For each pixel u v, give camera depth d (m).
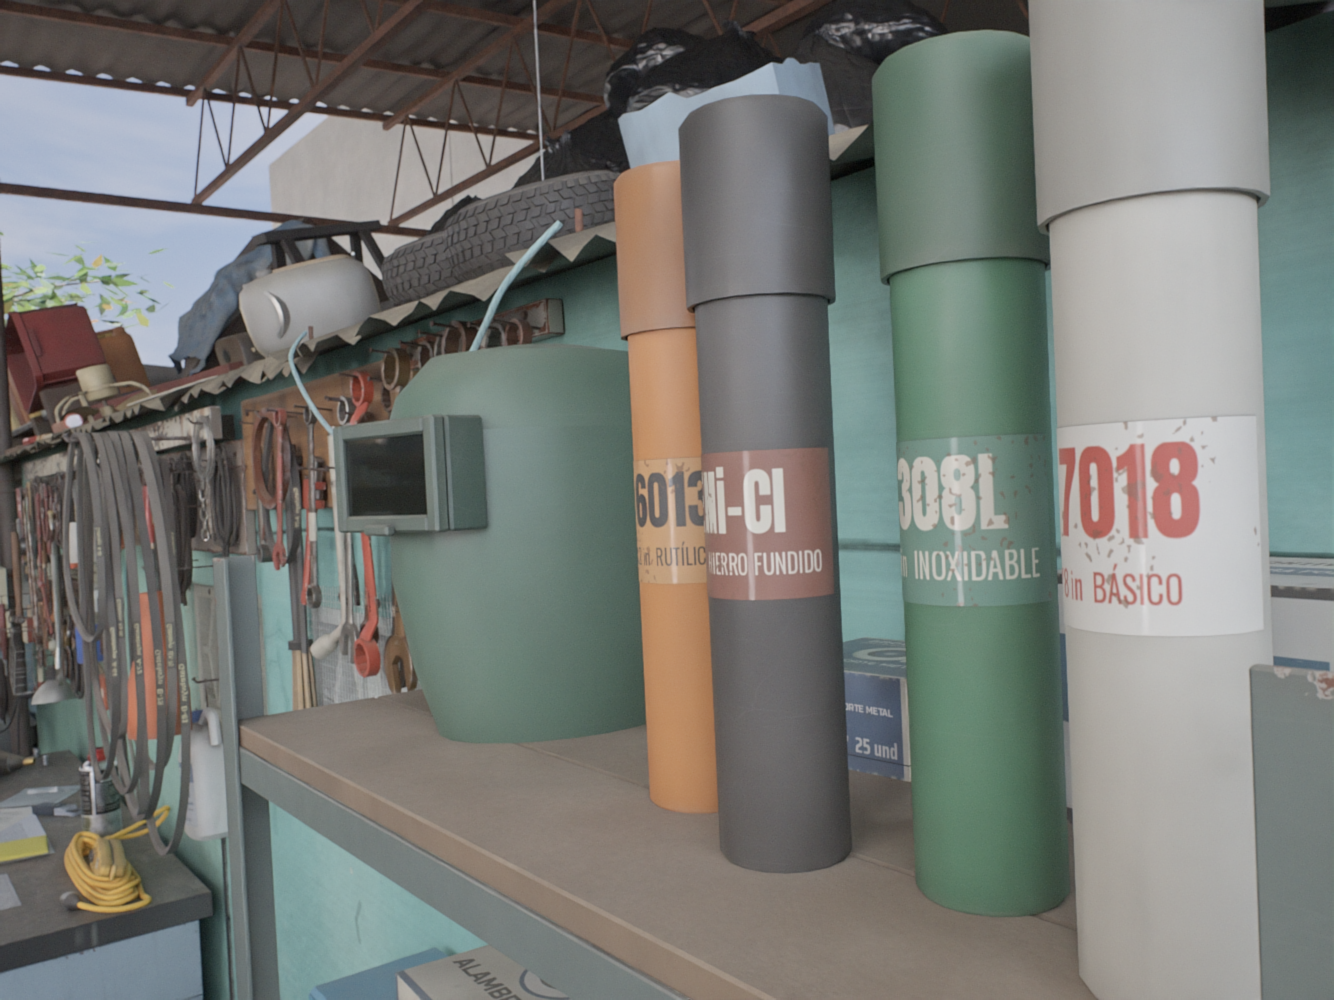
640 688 0.823
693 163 0.514
